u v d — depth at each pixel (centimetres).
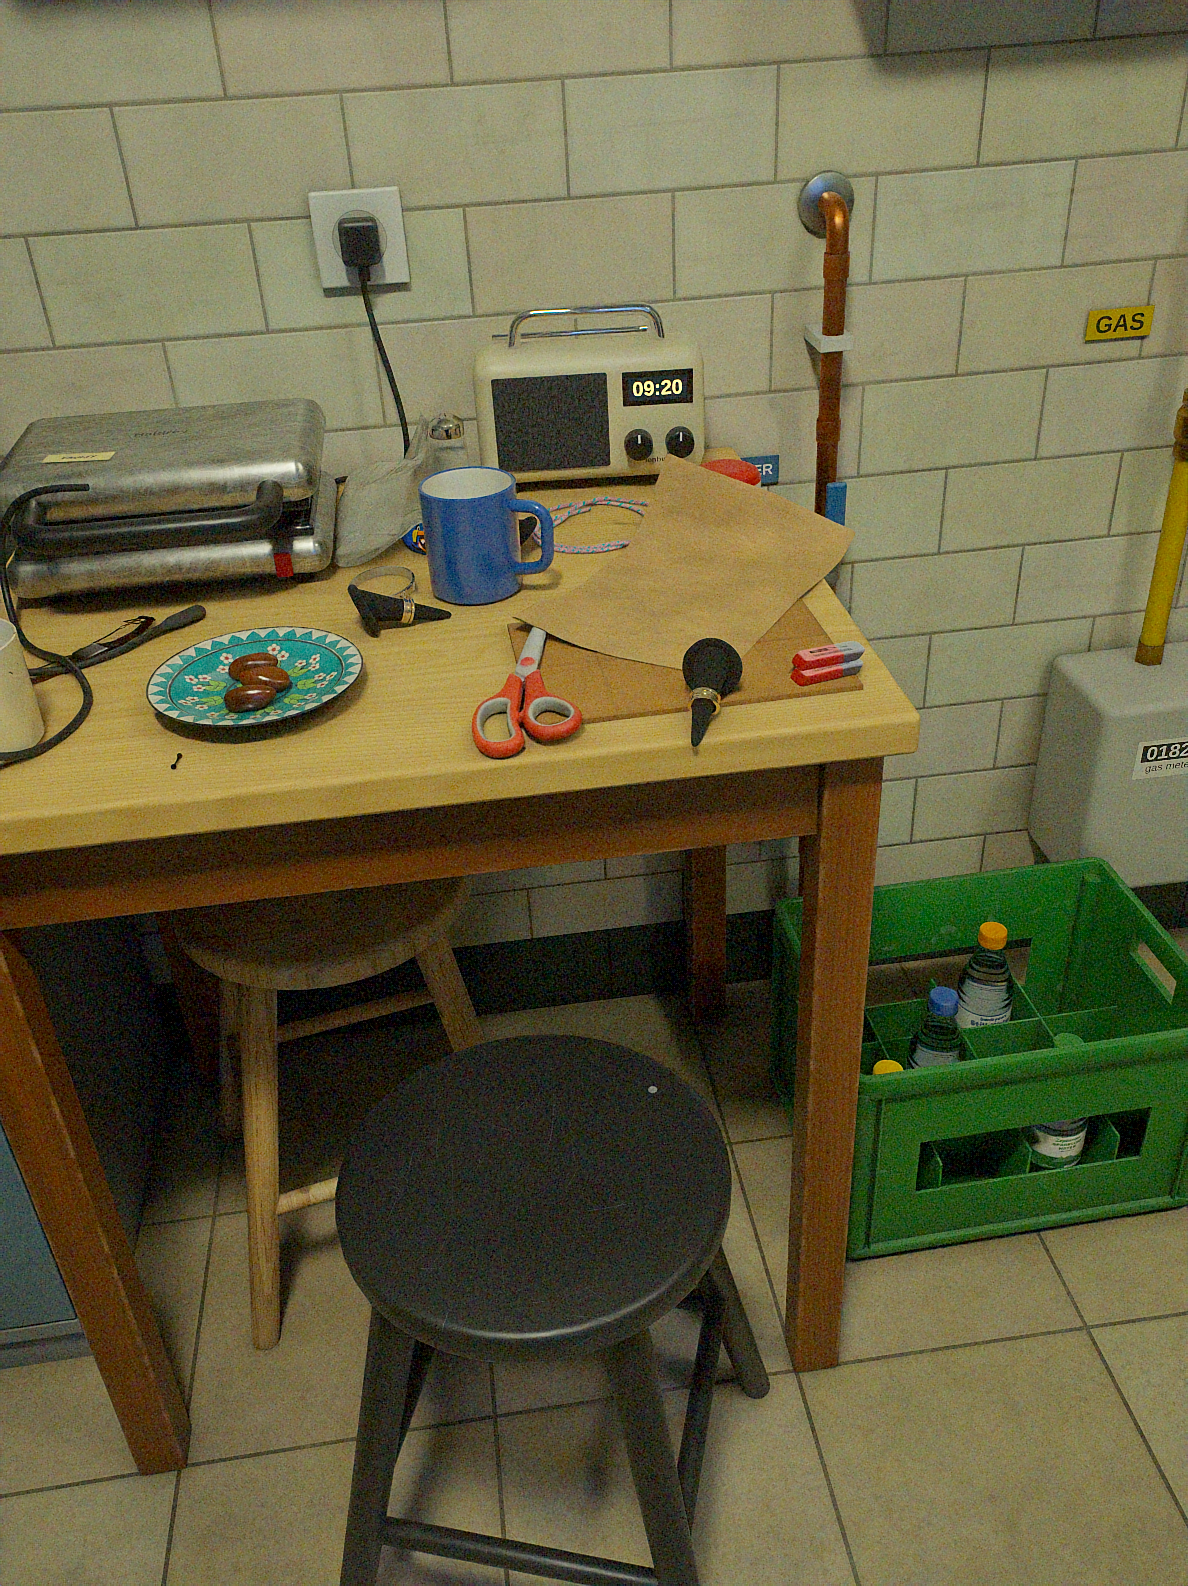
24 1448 131.6
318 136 122.8
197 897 96.0
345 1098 168.8
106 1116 144.8
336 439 137.4
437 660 103.4
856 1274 143.5
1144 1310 138.4
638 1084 106.2
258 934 124.8
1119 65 128.8
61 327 128.4
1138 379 145.6
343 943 122.9
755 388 140.4
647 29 121.8
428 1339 89.6
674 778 92.8
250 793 88.9
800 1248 124.3
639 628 105.2
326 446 137.6
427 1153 101.4
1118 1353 134.5
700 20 122.0
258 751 92.9
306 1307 143.3
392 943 122.7
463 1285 91.2
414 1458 128.6
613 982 180.7
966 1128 136.5
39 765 92.7
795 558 116.3
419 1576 119.5
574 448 129.5
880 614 156.5
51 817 87.8
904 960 185.6
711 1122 102.4
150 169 122.4
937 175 131.7
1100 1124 145.1
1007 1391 131.6
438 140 124.2
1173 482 147.2
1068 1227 147.4
